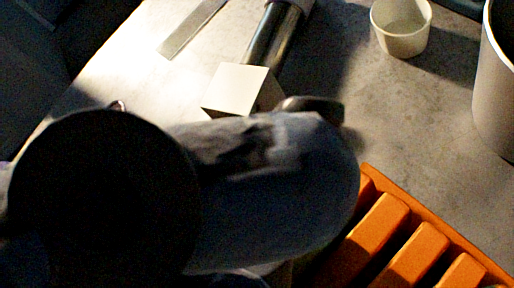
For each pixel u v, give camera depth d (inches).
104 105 12.20
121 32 13.66
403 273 5.64
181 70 11.34
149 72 11.93
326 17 9.96
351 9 9.74
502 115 5.50
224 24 11.44
